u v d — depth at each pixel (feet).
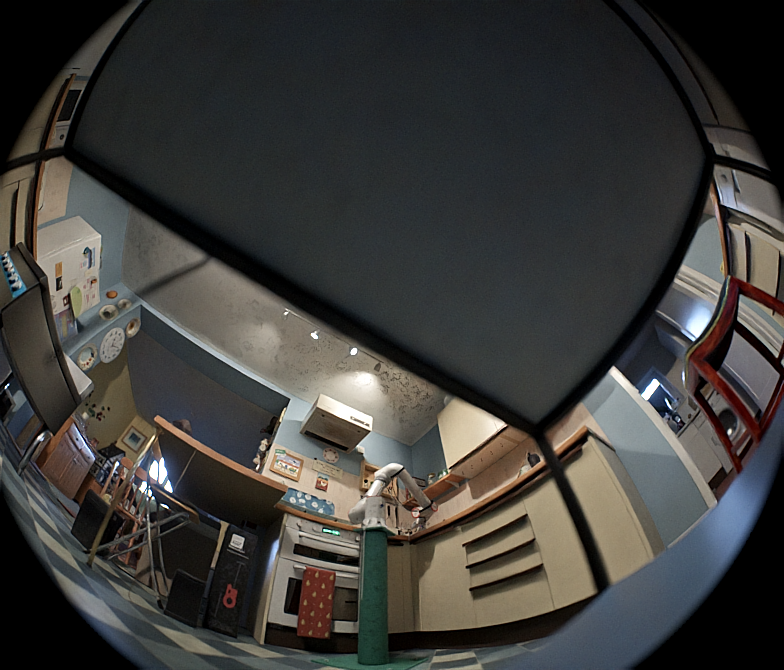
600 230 1.254
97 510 1.471
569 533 2.164
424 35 0.739
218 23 0.495
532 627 1.433
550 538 2.359
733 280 0.913
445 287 1.481
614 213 1.181
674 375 6.019
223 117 0.935
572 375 1.839
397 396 9.009
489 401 1.825
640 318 1.512
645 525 1.395
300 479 6.461
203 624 1.160
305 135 1.056
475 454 5.936
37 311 0.986
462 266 1.419
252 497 3.683
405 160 1.141
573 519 1.231
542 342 1.671
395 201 1.249
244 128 0.994
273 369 8.450
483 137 1.058
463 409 7.328
